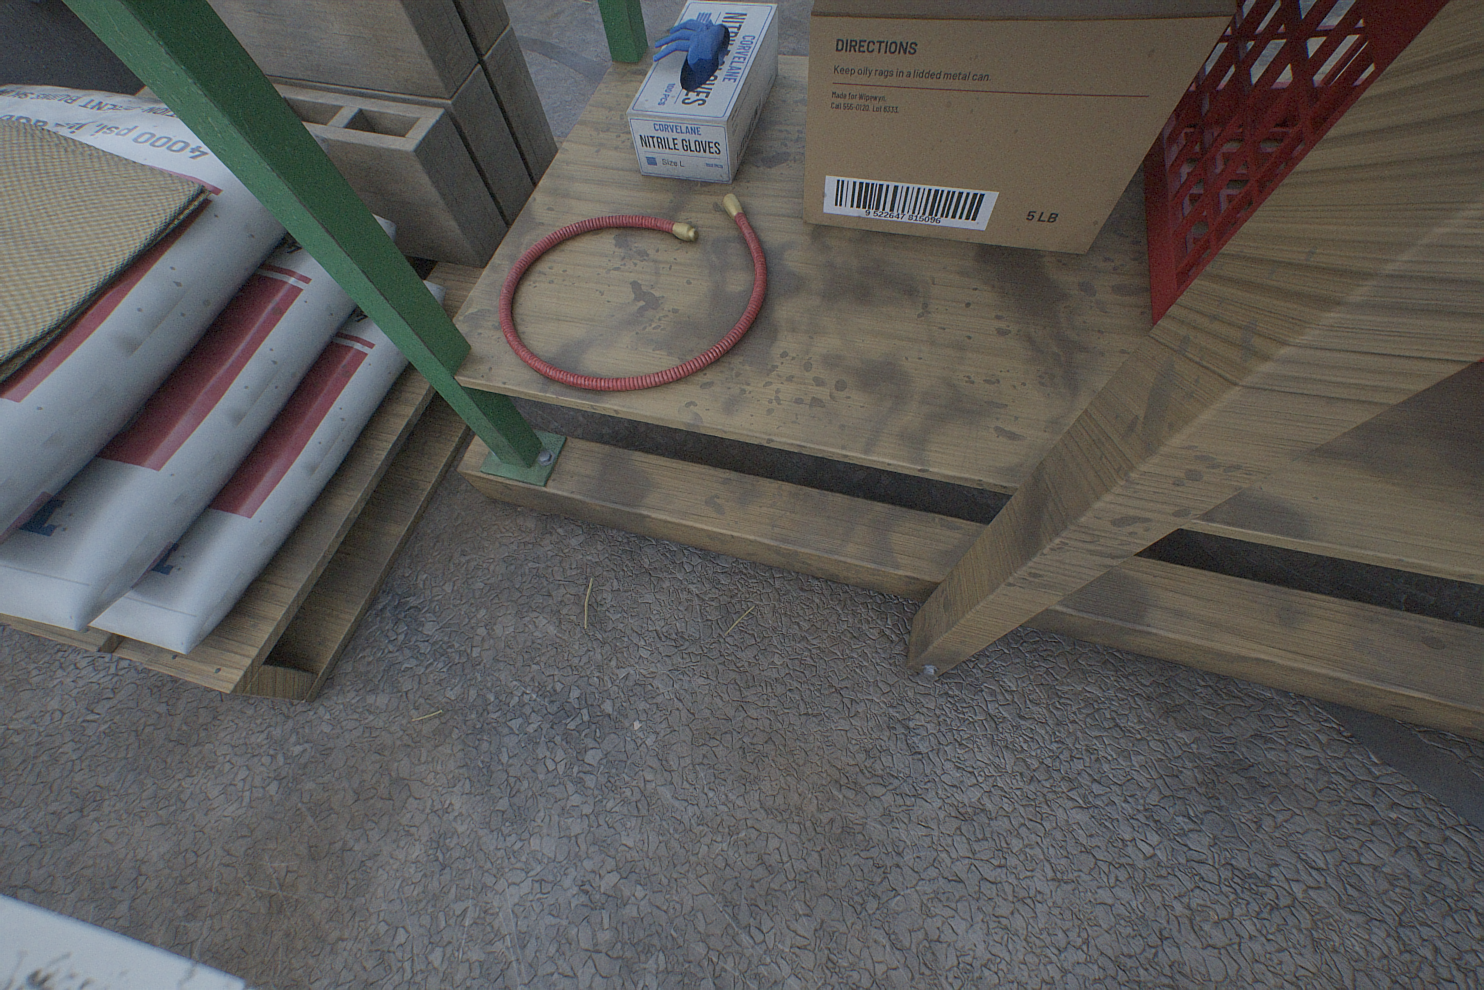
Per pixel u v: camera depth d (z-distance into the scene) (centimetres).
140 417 57.8
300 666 76.5
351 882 66.3
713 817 65.8
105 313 51.6
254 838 69.4
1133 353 27.0
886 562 68.2
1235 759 64.3
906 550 68.6
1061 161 52.1
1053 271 58.8
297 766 72.4
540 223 69.1
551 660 75.5
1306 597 62.6
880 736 68.1
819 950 59.8
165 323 55.0
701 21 71.8
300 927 65.0
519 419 72.6
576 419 92.4
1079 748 65.8
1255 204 43.8
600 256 65.6
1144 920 58.9
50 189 54.4
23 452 48.3
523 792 68.7
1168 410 22.9
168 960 65.0
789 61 79.6
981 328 56.4
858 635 73.5
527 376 58.7
